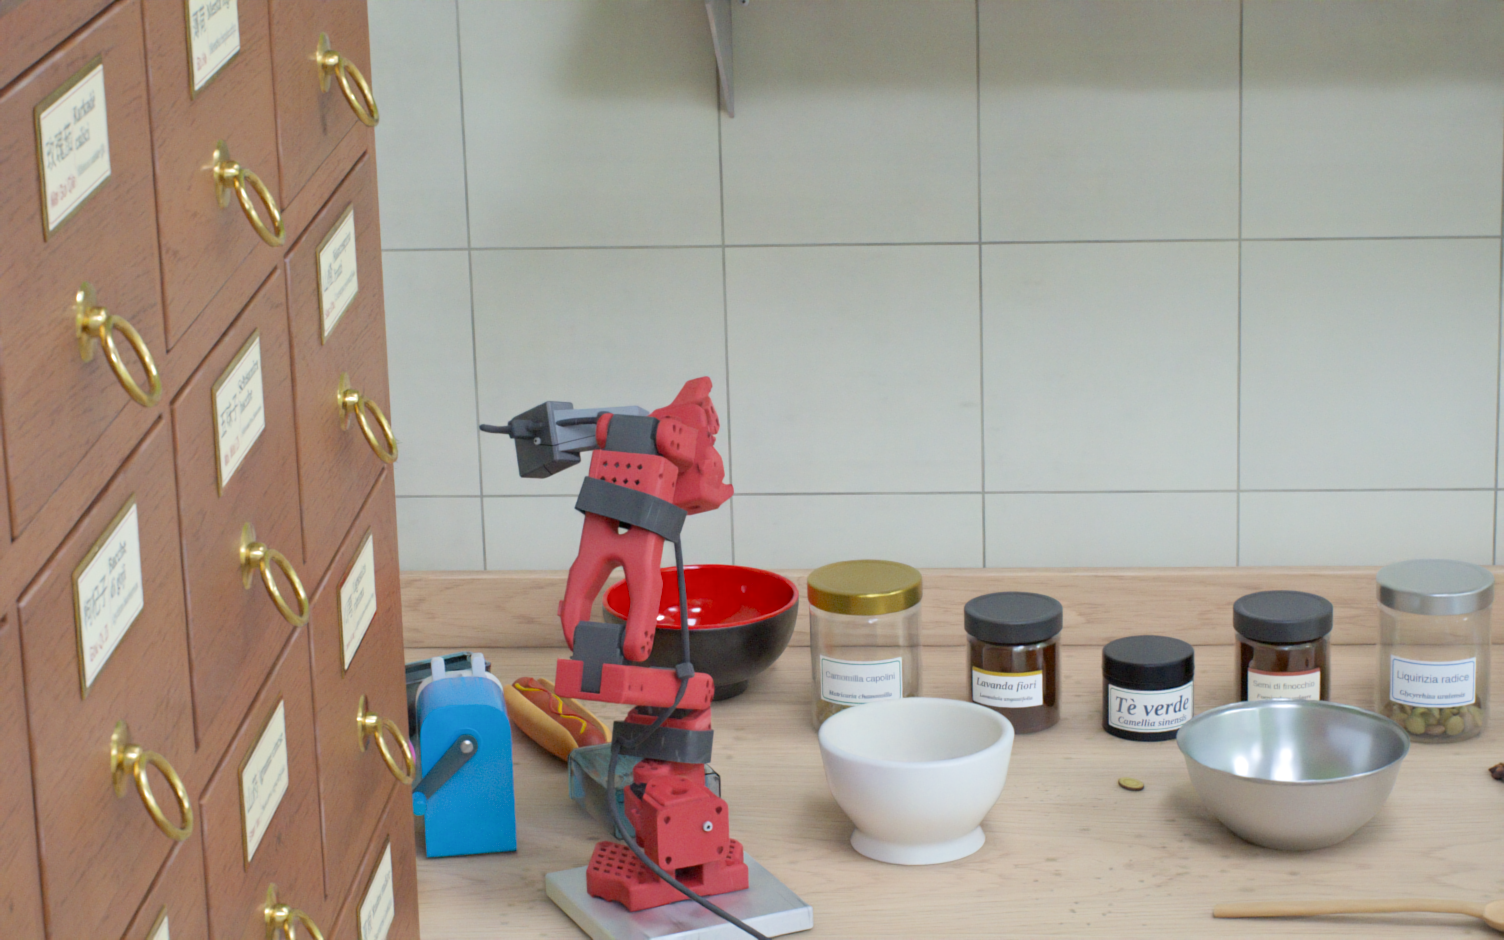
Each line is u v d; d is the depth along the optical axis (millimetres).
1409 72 3008
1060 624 2949
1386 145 3025
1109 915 2625
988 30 3024
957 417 3113
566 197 3088
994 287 3081
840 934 2609
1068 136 3043
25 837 1535
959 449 3121
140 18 1746
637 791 2653
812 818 2807
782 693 3056
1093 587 3124
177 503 1814
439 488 3164
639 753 2663
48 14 1587
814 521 3147
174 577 1796
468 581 3164
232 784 1919
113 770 1675
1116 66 3024
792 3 3030
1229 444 3102
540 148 3078
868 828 2721
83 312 1623
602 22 3046
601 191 3084
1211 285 3067
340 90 2221
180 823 1814
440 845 2751
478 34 3057
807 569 3153
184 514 1818
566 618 2568
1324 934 2584
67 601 1602
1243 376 3086
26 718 1548
